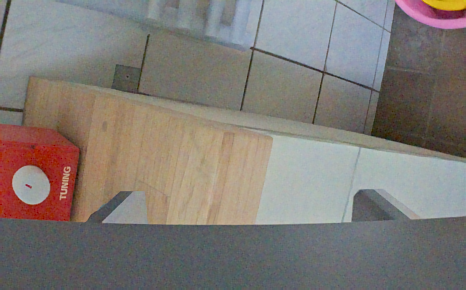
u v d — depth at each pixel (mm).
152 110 275
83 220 339
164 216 254
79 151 344
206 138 231
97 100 335
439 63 933
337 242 56
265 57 761
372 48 985
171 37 627
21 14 476
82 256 52
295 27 796
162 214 256
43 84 447
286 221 321
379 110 1045
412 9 871
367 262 50
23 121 495
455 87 899
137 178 280
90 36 544
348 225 61
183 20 525
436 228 58
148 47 606
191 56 658
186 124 245
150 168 269
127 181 289
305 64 836
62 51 523
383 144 531
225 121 305
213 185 226
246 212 246
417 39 976
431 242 54
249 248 55
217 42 597
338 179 356
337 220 370
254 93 761
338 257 52
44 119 432
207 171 229
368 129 1042
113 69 577
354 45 933
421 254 51
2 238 56
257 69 754
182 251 54
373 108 1039
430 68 948
